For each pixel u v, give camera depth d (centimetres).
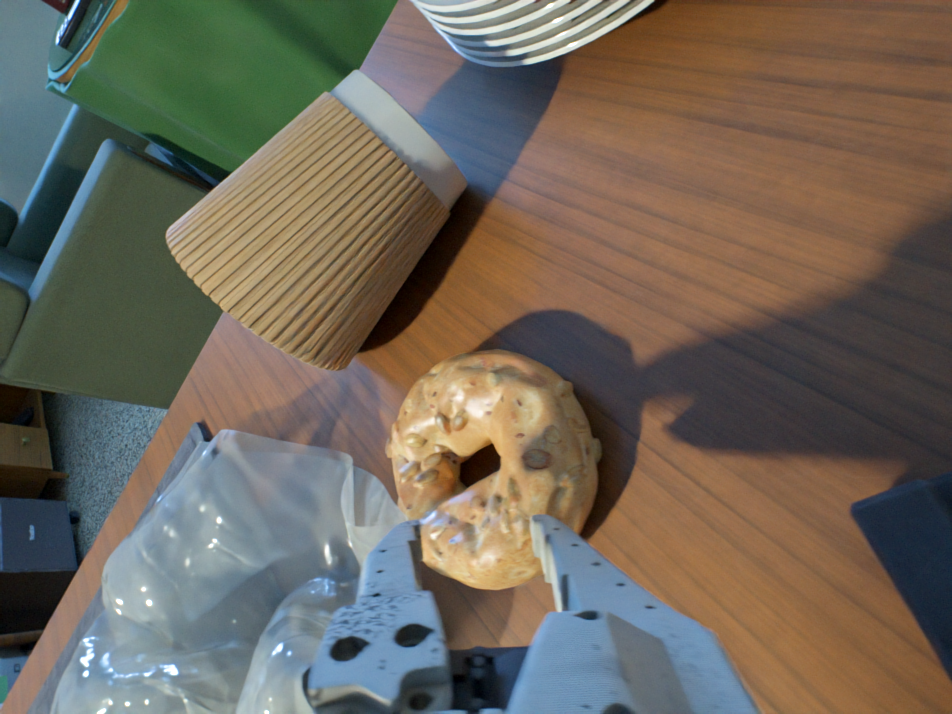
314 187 22.1
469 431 20.9
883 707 13.4
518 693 7.4
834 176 17.3
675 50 22.4
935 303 14.9
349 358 26.9
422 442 21.8
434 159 23.3
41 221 179.7
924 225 15.5
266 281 22.2
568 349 21.6
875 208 16.4
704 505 17.1
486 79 29.4
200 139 149.6
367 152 22.2
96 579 42.1
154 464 41.3
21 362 142.3
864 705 13.6
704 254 19.3
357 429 28.1
